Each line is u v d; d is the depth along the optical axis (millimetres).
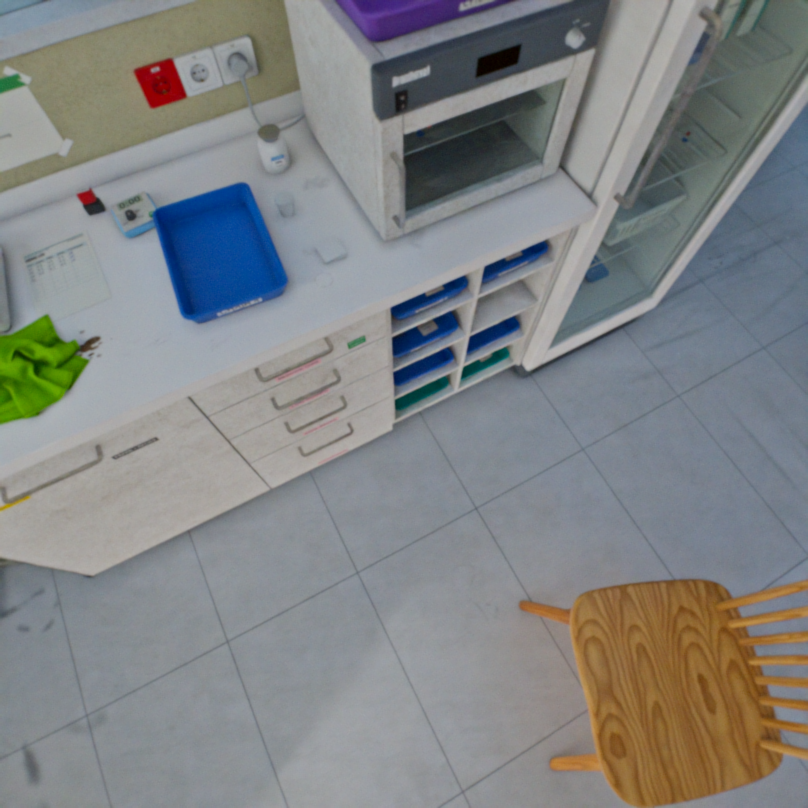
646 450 1843
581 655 1160
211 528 1725
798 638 1017
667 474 1804
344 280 1059
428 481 1796
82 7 915
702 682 1136
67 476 989
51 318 1019
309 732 1469
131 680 1525
